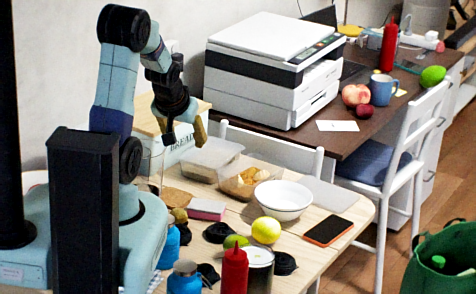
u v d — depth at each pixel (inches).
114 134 49.40
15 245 52.77
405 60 129.74
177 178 91.17
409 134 131.15
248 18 113.05
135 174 56.40
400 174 121.04
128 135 54.79
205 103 96.23
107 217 49.74
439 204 150.05
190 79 110.74
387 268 130.77
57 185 48.84
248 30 108.52
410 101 117.56
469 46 168.63
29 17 81.33
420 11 155.27
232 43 103.68
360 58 130.35
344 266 130.49
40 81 85.41
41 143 88.39
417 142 131.01
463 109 190.07
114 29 52.33
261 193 86.17
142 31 52.97
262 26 110.37
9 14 47.14
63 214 49.69
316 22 122.10
